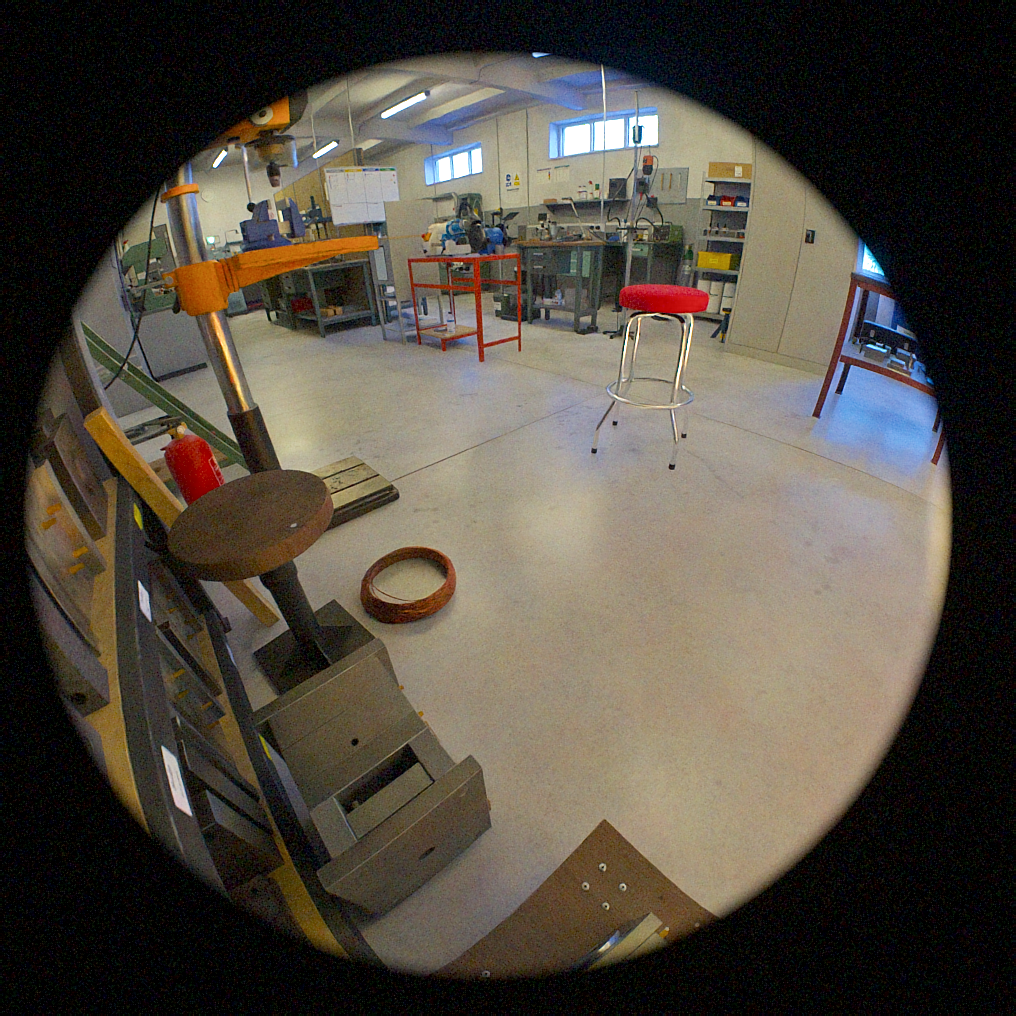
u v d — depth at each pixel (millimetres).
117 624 474
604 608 1189
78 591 473
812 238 2498
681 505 1586
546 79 3897
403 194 8199
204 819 471
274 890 557
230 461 1925
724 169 3572
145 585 594
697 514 1533
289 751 557
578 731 899
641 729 891
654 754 842
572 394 2650
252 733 819
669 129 4012
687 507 1573
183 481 1275
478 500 1689
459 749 881
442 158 7150
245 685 1025
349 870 434
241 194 7042
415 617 1174
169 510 870
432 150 6986
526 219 6201
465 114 5709
